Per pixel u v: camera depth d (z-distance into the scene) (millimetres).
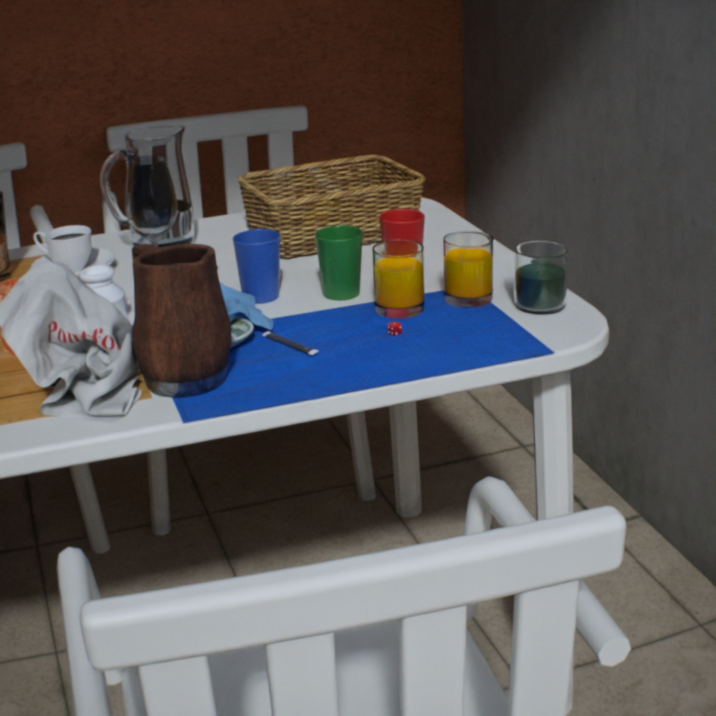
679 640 2030
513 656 1008
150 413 1401
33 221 2453
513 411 2935
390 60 2873
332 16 2776
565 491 1691
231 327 1614
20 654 2067
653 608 2129
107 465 2751
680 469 2250
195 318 1390
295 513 2523
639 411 2379
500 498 1320
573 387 2663
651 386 2315
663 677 1935
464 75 2944
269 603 888
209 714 931
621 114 2235
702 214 2026
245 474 2691
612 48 2214
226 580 899
